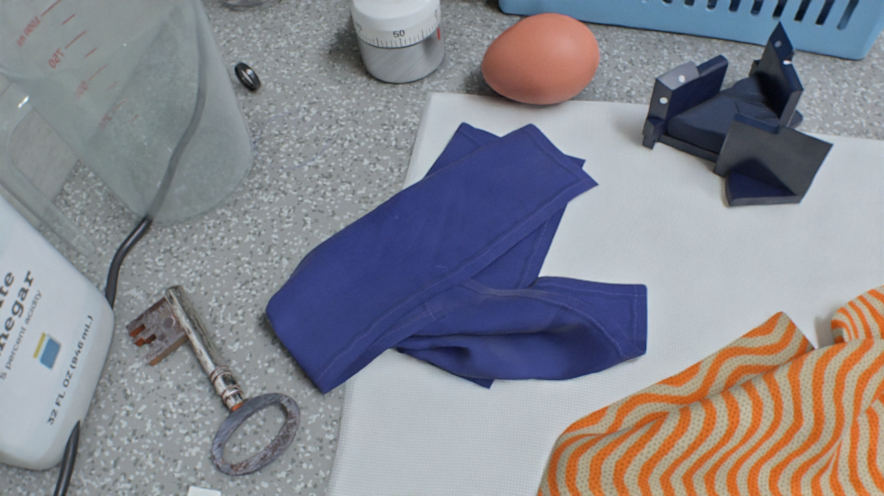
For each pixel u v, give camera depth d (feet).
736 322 1.152
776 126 1.171
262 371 1.179
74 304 1.101
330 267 1.198
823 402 0.953
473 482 1.047
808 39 1.451
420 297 1.153
